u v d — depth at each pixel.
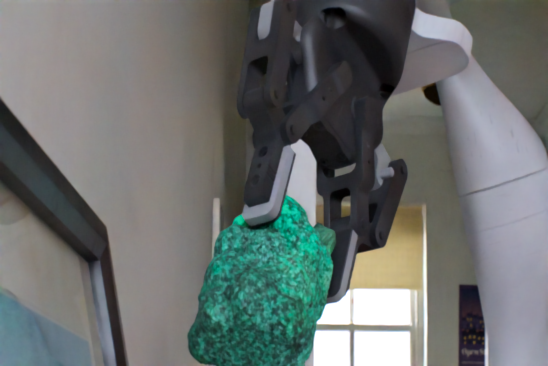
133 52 0.782
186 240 1.155
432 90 6.631
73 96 0.578
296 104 0.659
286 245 0.634
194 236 1.240
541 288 1.119
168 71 0.987
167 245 0.992
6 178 0.400
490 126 1.101
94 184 0.640
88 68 0.618
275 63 0.644
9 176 0.399
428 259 7.273
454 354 7.178
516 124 1.109
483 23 5.756
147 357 0.866
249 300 0.602
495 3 5.498
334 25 0.697
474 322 7.203
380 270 7.309
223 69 1.665
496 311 1.122
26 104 0.479
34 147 0.422
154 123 0.898
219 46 1.582
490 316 1.128
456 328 7.202
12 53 0.454
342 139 0.686
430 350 7.185
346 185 0.693
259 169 0.636
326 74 0.678
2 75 0.439
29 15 0.482
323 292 0.648
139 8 0.808
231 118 1.862
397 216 7.360
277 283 0.614
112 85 0.697
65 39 0.557
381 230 0.699
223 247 0.637
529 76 6.532
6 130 0.376
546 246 1.103
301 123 0.654
